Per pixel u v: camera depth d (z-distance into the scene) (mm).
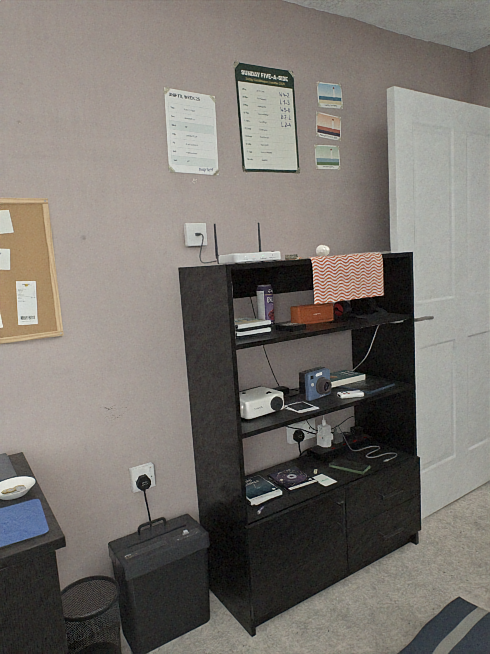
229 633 1710
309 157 2132
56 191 1580
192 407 1861
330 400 1900
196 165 1840
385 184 2403
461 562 2011
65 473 1666
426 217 2187
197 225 1840
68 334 1635
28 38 1502
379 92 2332
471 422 2531
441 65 2561
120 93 1667
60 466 1655
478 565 1985
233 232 1953
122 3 1647
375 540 1972
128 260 1728
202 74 1826
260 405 1736
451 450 2449
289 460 2205
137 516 1823
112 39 1638
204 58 1826
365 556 1946
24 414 1580
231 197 1935
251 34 1927
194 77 1810
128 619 1624
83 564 1725
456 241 2330
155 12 1711
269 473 2014
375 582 1924
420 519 2123
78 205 1620
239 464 1601
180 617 1700
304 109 2097
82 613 1645
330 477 1941
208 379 1714
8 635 1010
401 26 2321
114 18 1637
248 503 1762
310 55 2092
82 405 1679
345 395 1903
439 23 2316
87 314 1664
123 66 1665
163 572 1643
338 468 2013
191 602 1718
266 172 2016
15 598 1012
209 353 1682
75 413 1668
